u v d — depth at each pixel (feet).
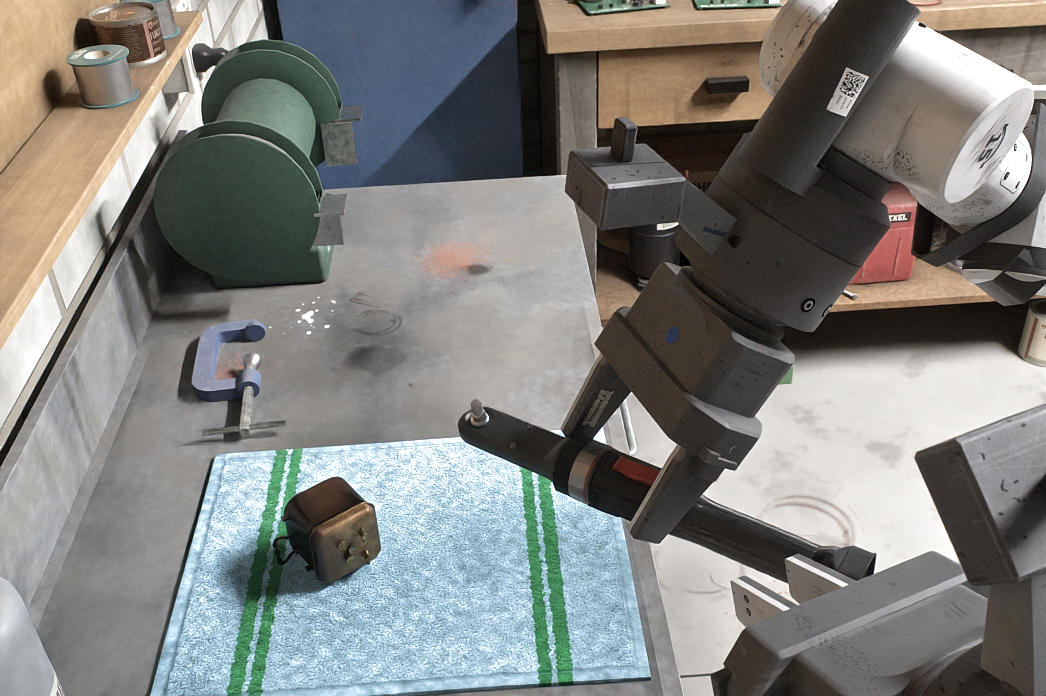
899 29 1.522
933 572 1.365
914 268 8.232
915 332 8.778
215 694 2.530
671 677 2.536
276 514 3.036
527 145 9.241
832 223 1.659
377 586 2.792
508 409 3.425
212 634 2.681
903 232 7.823
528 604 2.724
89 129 3.074
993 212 2.167
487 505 3.033
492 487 3.095
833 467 7.437
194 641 2.666
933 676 1.159
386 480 3.139
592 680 2.521
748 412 1.820
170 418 3.455
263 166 3.569
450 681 2.532
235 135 3.507
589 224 7.208
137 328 3.801
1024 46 6.679
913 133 1.590
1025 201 2.178
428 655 2.600
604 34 6.403
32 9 3.144
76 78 3.193
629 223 1.585
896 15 1.508
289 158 3.560
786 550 1.793
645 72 6.626
